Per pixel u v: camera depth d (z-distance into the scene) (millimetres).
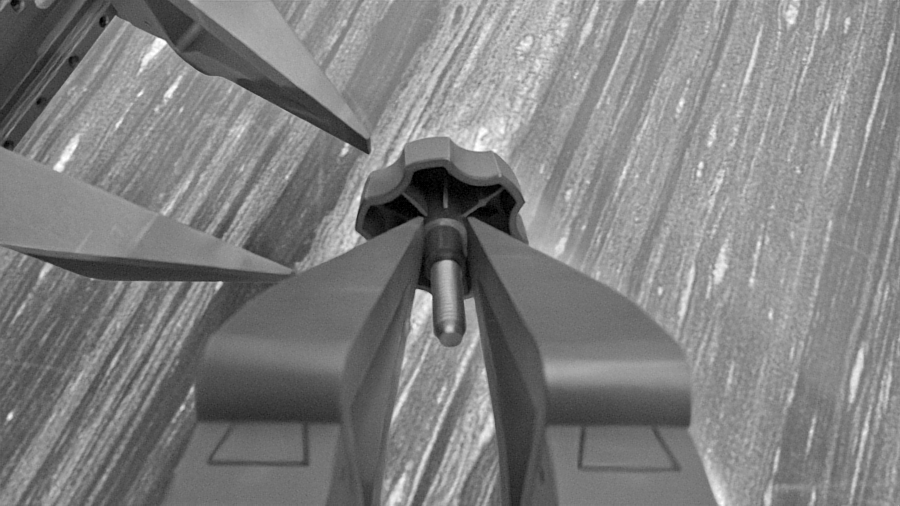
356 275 100
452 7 337
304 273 99
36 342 283
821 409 268
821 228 294
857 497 257
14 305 288
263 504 64
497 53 327
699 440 265
